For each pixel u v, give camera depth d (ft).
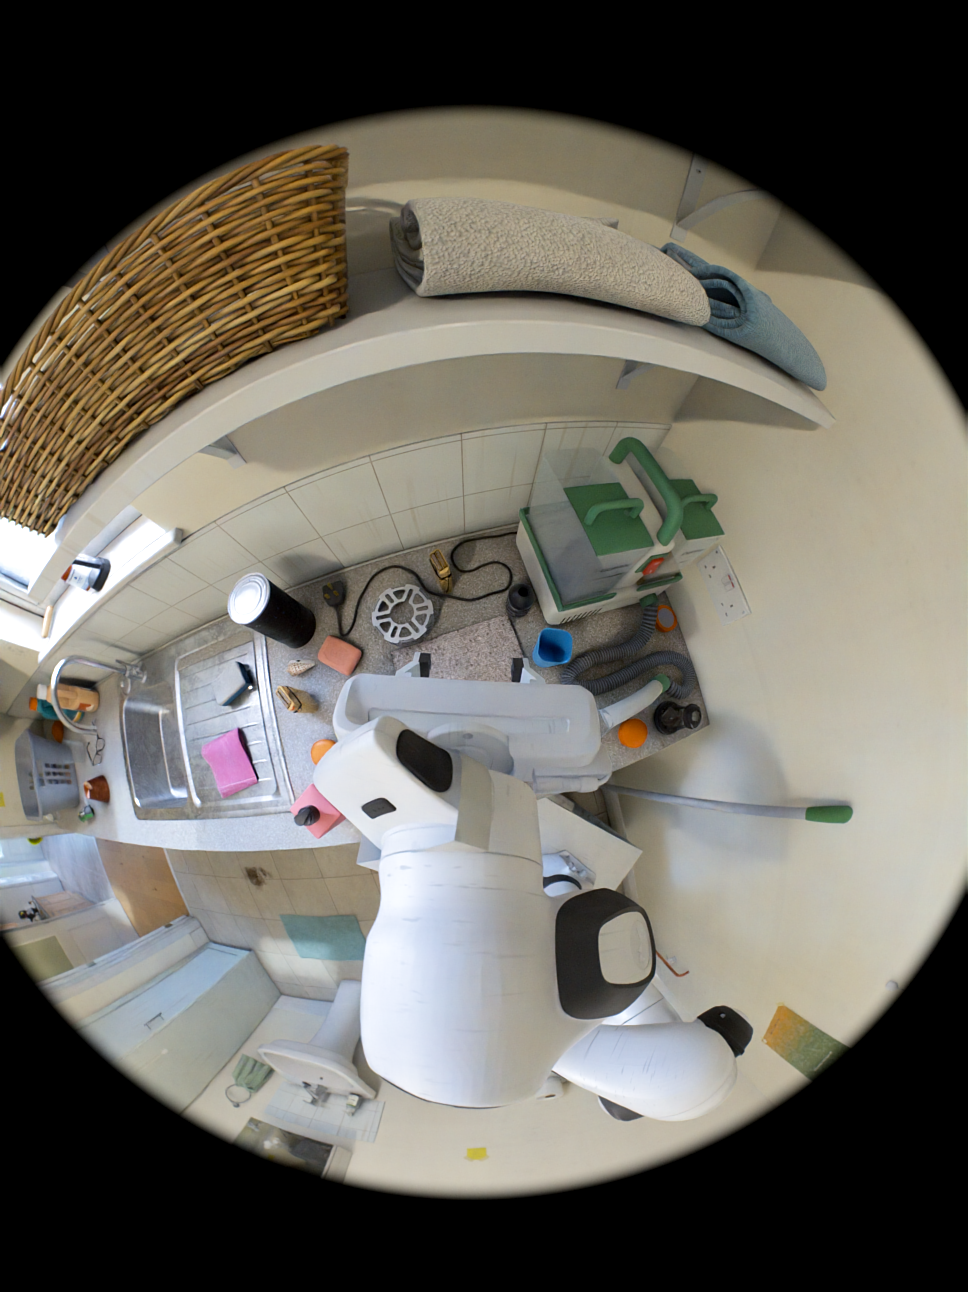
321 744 1.966
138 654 2.117
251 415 0.346
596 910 0.377
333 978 3.744
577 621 2.229
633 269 0.222
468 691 0.788
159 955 2.070
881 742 0.564
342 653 2.087
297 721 2.069
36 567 0.252
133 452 0.285
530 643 2.194
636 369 1.013
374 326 0.317
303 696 1.962
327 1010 3.229
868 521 0.511
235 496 1.269
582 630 2.215
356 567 2.323
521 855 0.409
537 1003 0.230
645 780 3.317
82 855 3.533
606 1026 0.418
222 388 0.299
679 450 1.564
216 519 1.333
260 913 4.047
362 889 4.323
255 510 1.411
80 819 1.509
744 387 0.416
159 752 2.414
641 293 0.271
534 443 1.587
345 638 2.202
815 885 0.798
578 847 2.437
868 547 0.555
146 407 0.243
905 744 0.404
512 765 0.708
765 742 1.464
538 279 0.274
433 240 0.181
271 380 0.303
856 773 0.708
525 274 0.261
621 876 2.349
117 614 1.467
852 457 0.460
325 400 0.991
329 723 2.069
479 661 2.133
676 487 1.376
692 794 2.379
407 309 0.335
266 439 1.047
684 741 2.447
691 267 0.247
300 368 0.307
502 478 1.852
